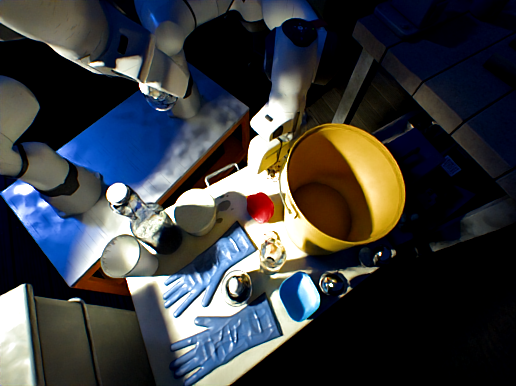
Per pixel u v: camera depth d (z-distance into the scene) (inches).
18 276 43.22
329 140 22.88
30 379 14.76
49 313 18.04
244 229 27.23
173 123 38.66
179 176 34.78
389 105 65.40
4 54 49.26
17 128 21.74
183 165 35.56
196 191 25.17
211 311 23.63
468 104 19.37
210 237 26.66
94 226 31.15
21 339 15.57
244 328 22.91
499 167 17.70
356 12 82.81
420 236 29.37
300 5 22.83
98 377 20.00
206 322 22.92
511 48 22.75
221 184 29.43
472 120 18.70
